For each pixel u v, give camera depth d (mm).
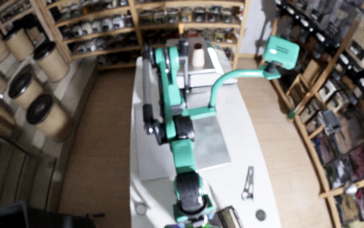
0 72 1284
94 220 1196
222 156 671
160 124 287
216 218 542
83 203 1277
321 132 1332
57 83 1677
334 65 926
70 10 1536
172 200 590
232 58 2037
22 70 1489
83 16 1394
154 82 925
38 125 1135
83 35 1637
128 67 2264
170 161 667
